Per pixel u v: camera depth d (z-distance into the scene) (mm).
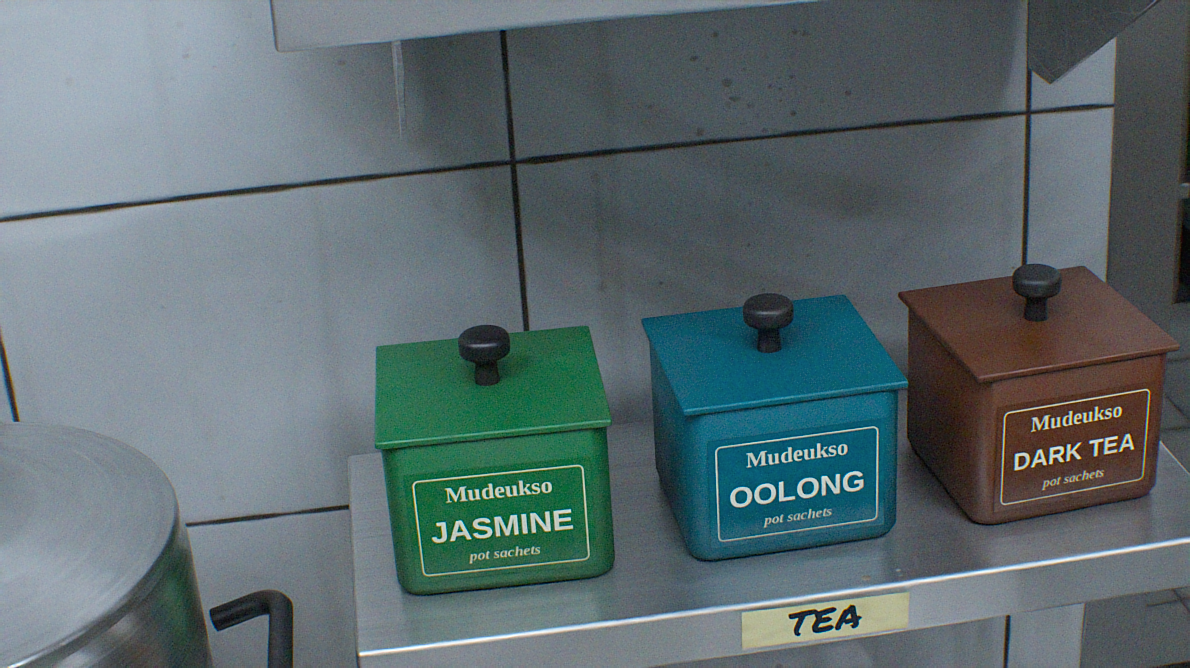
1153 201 1075
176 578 772
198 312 1015
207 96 967
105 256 993
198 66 960
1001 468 918
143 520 779
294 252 1009
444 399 903
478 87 988
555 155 1010
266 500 1067
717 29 995
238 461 1055
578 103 1000
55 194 975
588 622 877
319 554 1087
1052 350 914
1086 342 920
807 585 895
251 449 1053
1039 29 991
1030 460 920
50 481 796
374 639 872
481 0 747
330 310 1026
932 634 1177
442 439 867
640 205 1029
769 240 1050
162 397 1032
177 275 1004
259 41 960
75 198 978
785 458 900
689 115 1013
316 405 1048
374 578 924
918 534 933
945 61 1022
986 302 973
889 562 910
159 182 982
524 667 878
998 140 1046
